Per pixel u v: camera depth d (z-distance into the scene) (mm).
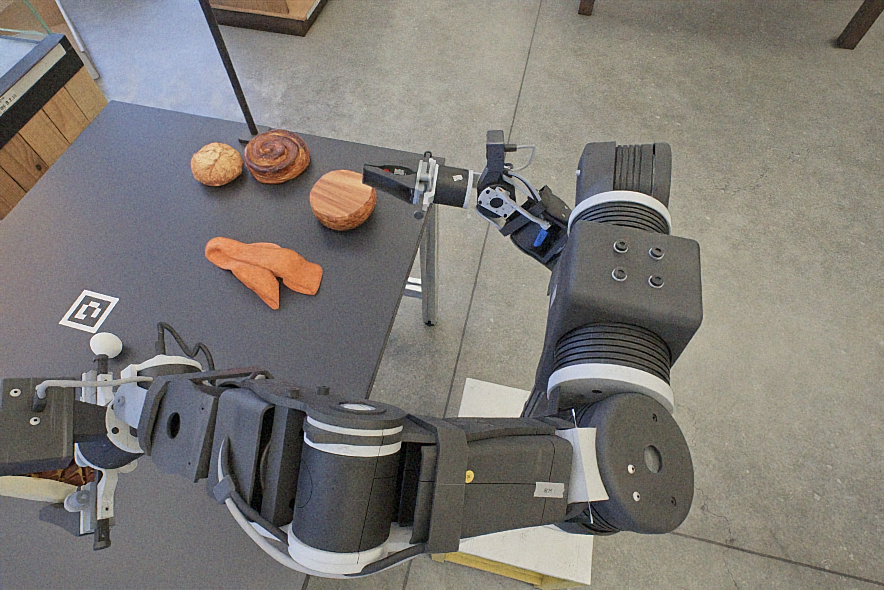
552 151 2262
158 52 2650
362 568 272
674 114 2396
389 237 1054
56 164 1165
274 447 301
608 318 418
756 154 2254
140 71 2564
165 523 765
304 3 2680
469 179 713
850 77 2546
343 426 269
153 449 355
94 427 406
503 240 1997
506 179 710
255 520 288
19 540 752
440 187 711
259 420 298
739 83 2519
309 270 1000
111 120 1245
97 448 425
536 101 2444
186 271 1008
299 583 723
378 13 2846
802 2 2911
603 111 2406
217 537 755
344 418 269
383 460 277
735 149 2271
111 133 1220
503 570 1274
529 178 2175
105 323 946
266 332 936
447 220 2051
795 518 1463
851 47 2660
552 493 334
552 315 488
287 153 1135
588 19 2817
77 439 402
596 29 2766
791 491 1503
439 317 1813
